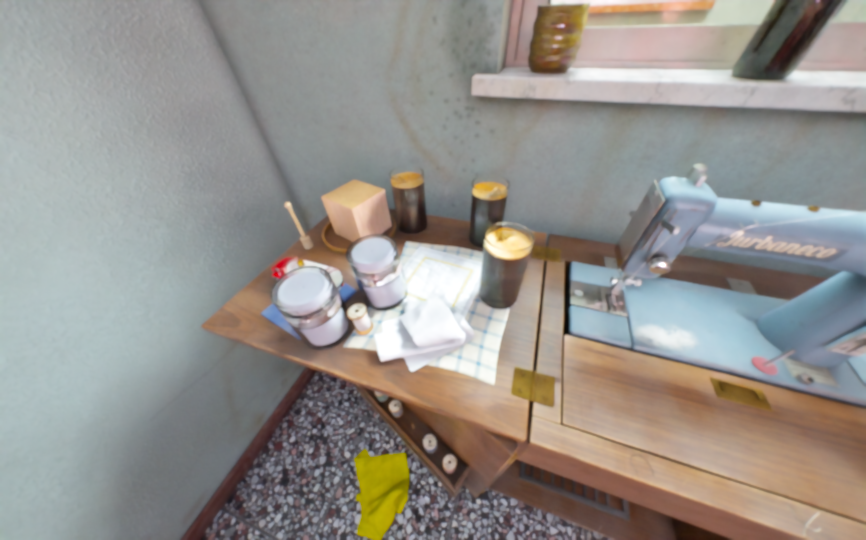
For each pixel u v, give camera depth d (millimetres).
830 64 409
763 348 387
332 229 646
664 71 446
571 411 341
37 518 497
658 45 456
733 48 433
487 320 444
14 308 424
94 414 540
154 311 597
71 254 467
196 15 555
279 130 715
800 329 362
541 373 376
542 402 349
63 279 465
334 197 558
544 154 546
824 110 368
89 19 432
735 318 424
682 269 513
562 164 548
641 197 544
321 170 764
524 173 586
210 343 731
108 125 475
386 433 1012
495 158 583
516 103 500
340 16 494
